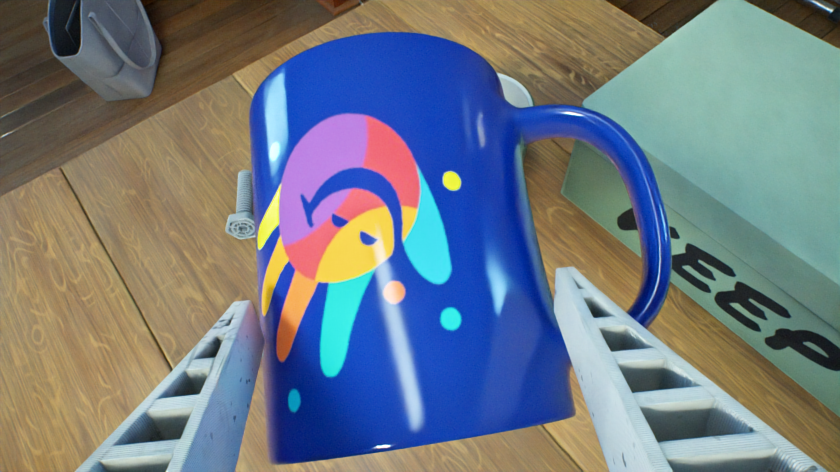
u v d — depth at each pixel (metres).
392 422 0.108
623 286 0.451
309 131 0.133
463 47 0.147
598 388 0.099
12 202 0.530
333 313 0.118
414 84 0.134
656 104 0.398
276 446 0.123
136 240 0.500
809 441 0.383
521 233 0.136
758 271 0.363
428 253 0.120
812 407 0.394
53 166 1.545
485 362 0.114
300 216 0.128
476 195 0.129
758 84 0.403
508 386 0.115
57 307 0.469
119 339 0.450
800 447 0.381
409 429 0.107
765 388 0.403
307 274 0.124
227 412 0.104
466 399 0.110
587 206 0.479
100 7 1.483
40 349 0.450
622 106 0.399
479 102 0.142
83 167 0.548
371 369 0.112
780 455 0.077
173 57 1.755
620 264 0.461
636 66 0.419
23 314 0.467
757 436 0.079
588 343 0.103
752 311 0.394
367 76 0.133
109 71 1.498
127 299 0.469
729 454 0.078
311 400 0.116
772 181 0.358
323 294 0.120
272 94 0.144
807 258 0.329
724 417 0.086
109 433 0.412
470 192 0.129
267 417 0.131
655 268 0.136
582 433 0.394
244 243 0.492
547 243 0.475
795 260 0.334
